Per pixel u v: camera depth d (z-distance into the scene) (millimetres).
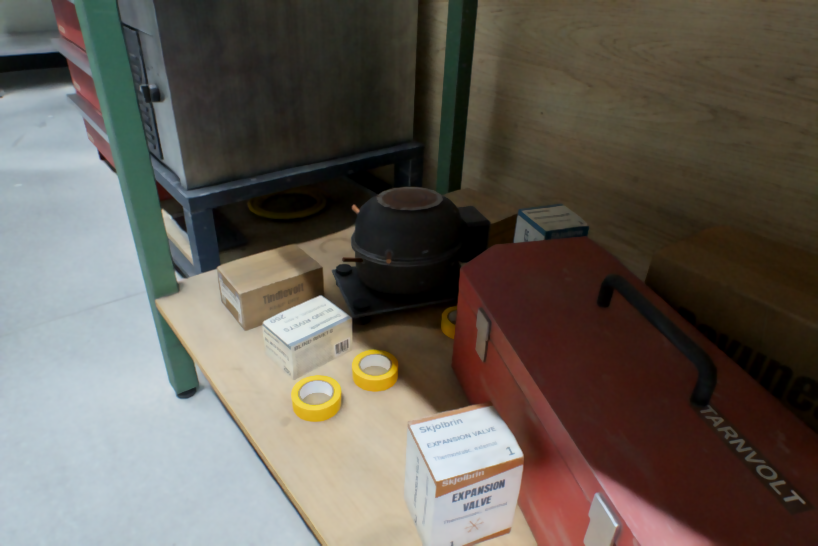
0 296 1214
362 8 1051
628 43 876
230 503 796
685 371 470
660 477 384
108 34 663
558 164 1053
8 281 1265
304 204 1393
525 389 513
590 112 966
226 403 674
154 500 796
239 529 762
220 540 747
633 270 994
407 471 534
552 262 622
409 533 530
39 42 2696
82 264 1339
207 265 1047
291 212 1351
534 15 996
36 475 825
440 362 745
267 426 639
